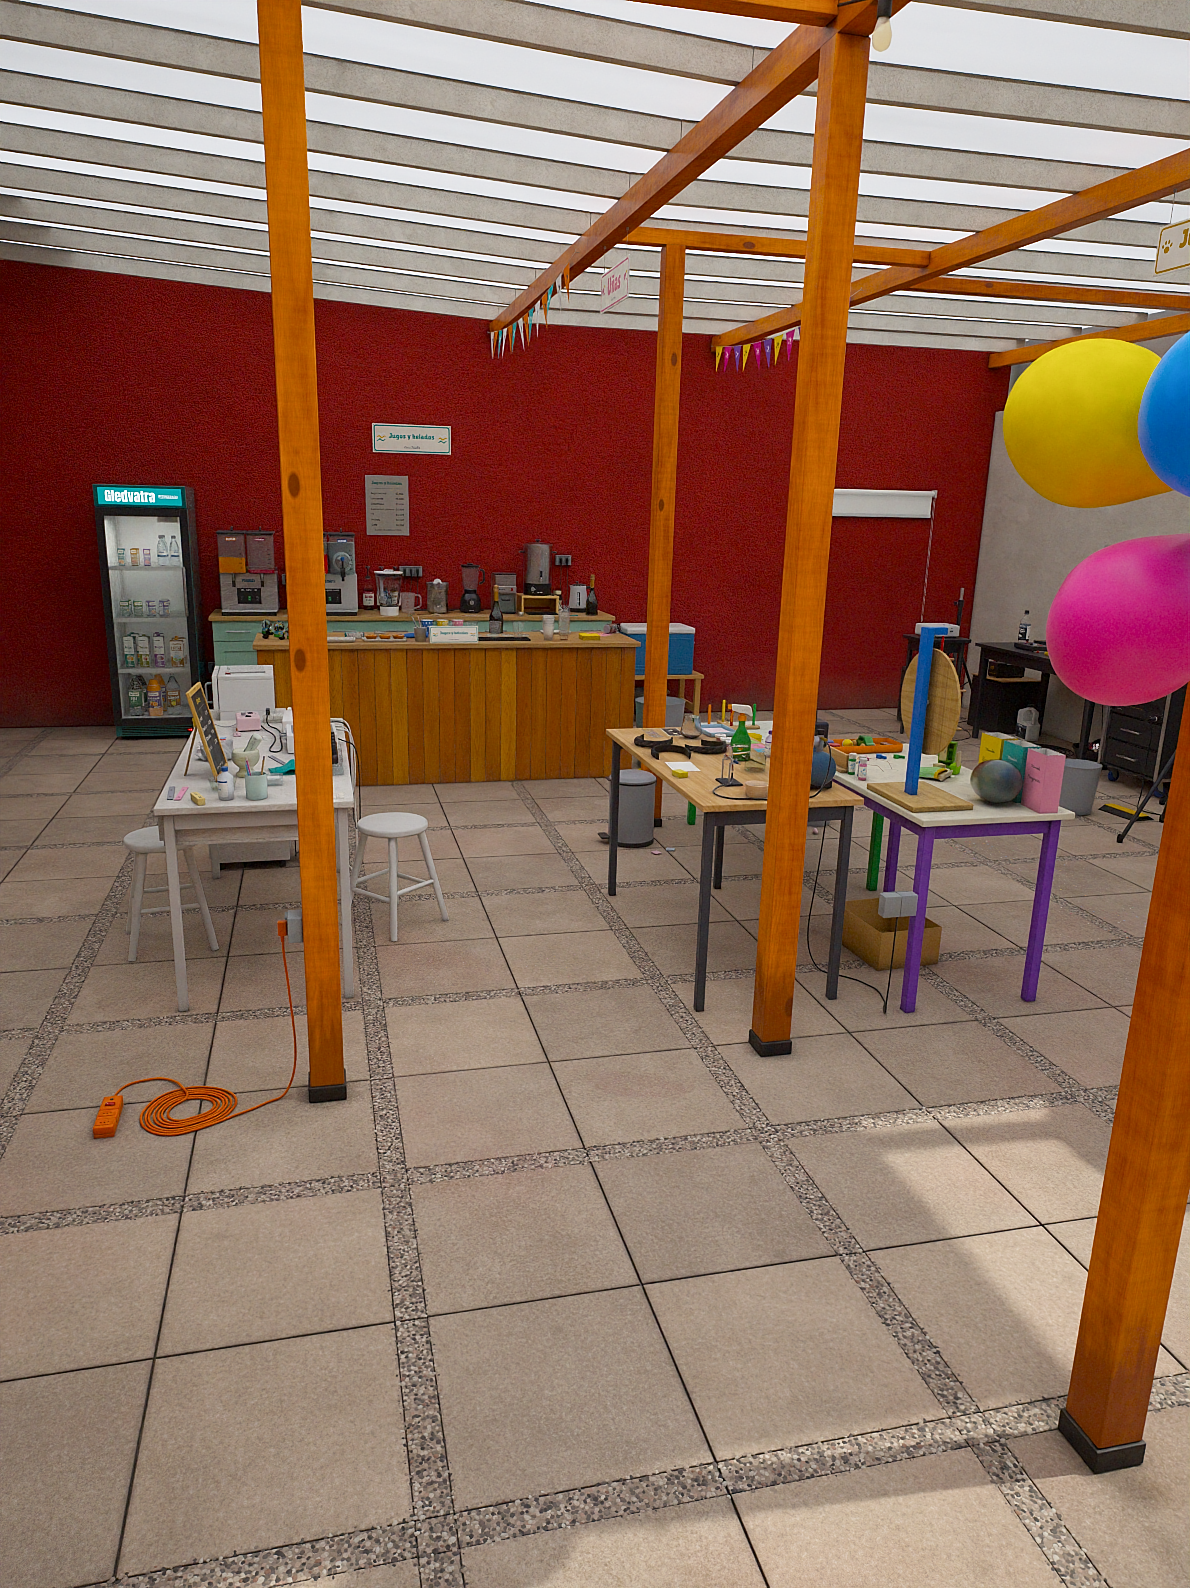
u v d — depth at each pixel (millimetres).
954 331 8339
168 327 7865
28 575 8071
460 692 6880
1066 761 6753
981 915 4941
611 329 8588
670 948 4490
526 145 4596
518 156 4706
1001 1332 2436
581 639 7097
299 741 2995
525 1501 1996
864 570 9625
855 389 9178
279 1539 1915
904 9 3212
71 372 7796
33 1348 2325
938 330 8307
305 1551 1895
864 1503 2010
